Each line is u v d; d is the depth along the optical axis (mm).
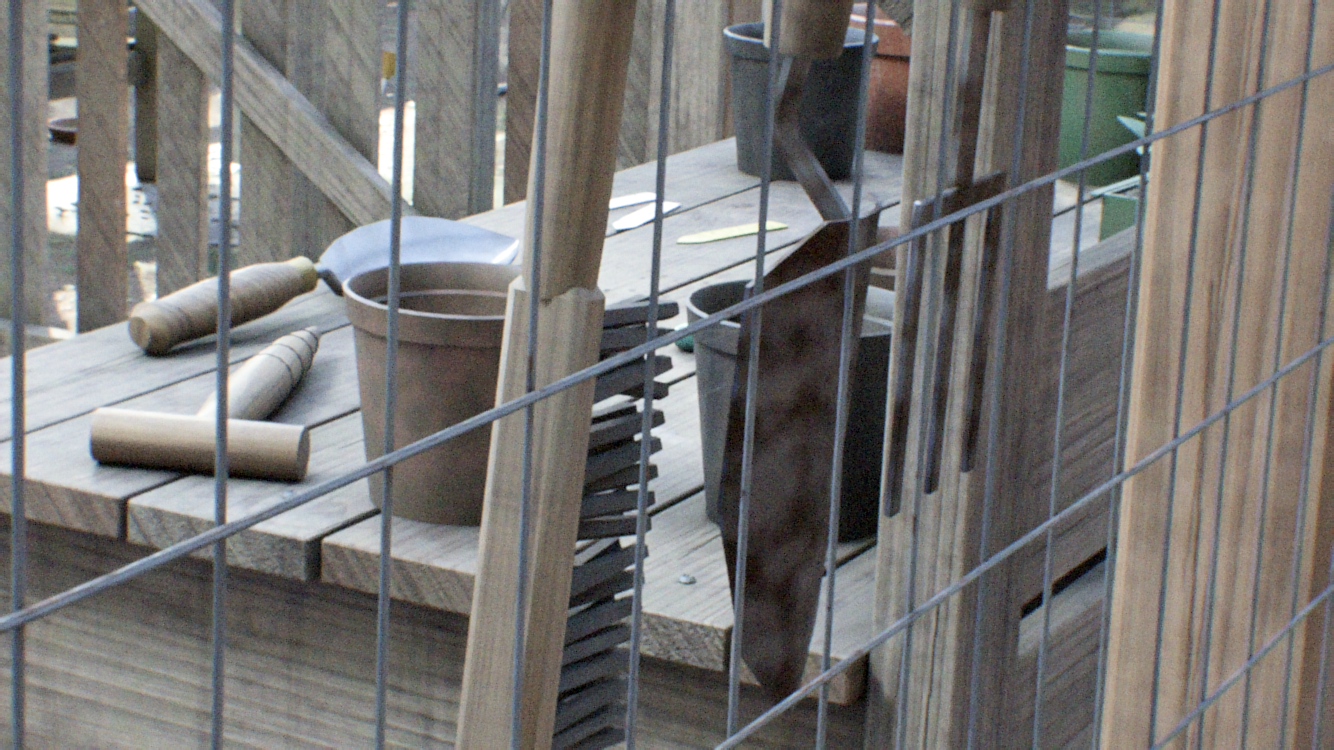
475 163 6061
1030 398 1287
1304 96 1031
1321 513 1175
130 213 6077
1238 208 1164
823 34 938
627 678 899
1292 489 1177
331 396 1619
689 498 1475
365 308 1397
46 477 1457
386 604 553
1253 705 1202
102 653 1499
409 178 6576
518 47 3642
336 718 1441
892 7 1239
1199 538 1198
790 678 993
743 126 2251
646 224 2084
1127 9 9696
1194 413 1189
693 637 1309
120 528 1438
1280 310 1049
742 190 2207
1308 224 1153
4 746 1541
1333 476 1172
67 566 1498
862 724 1311
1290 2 1139
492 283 1483
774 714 718
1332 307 1155
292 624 1441
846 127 2243
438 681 1409
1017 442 1281
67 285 5482
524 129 3661
